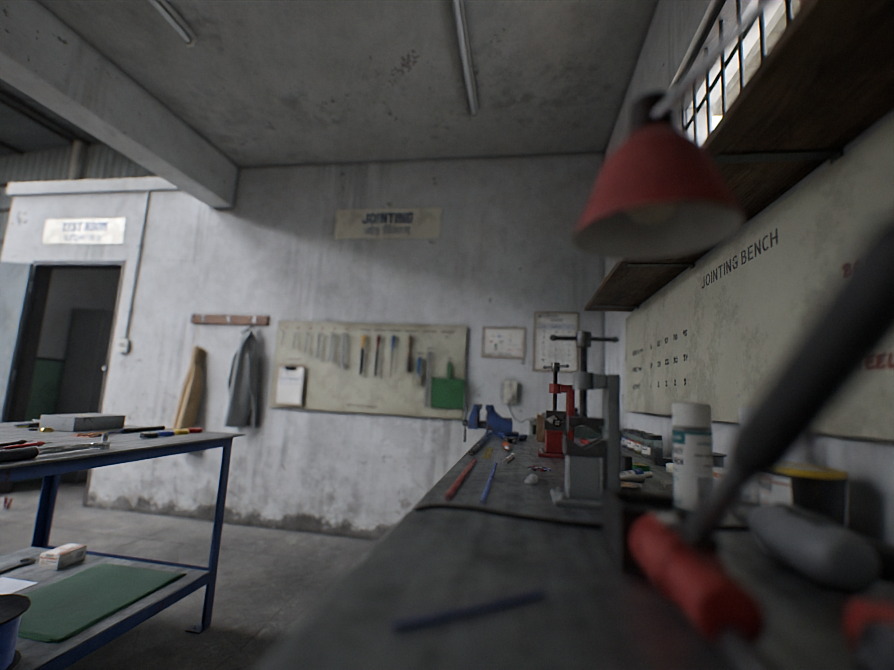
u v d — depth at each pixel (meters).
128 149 2.873
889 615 0.310
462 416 3.117
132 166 9.395
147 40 2.419
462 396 3.101
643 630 0.368
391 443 3.207
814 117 0.728
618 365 2.605
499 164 3.384
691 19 1.595
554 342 3.108
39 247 4.026
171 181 3.303
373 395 3.250
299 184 3.659
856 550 0.453
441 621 0.365
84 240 3.945
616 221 0.525
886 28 0.555
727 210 0.440
